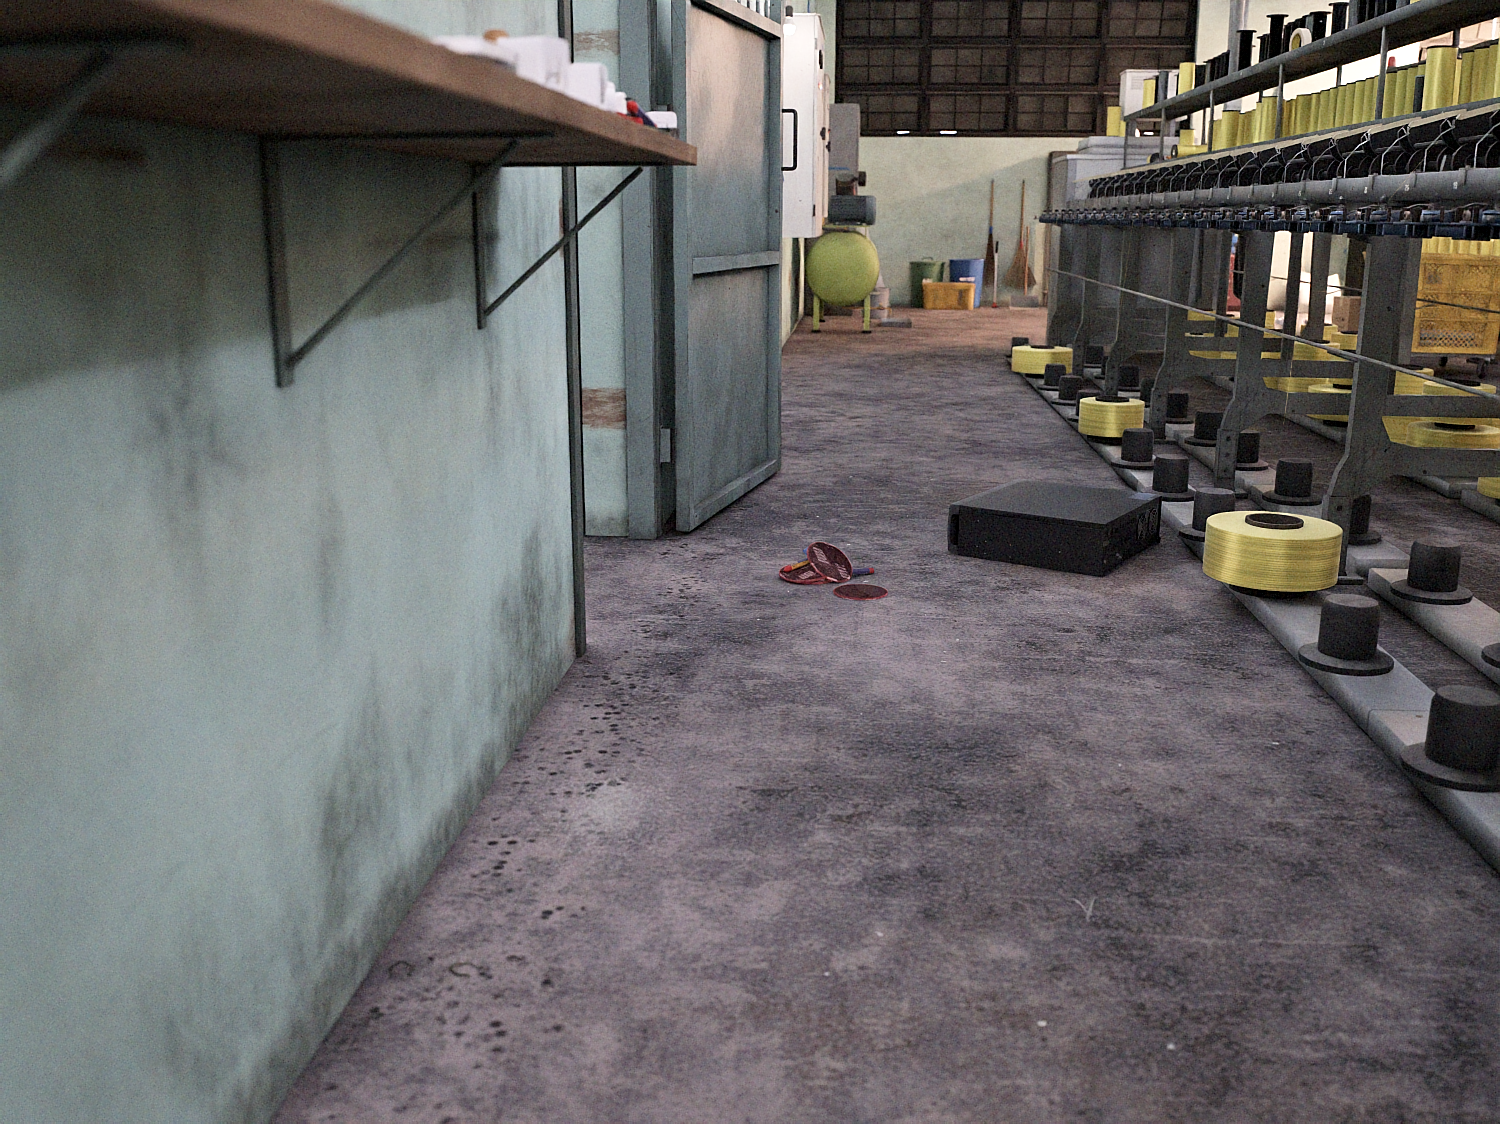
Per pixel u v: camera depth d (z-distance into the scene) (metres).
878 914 1.694
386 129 1.168
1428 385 4.376
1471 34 16.410
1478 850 1.843
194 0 0.506
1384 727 2.200
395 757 1.642
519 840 1.895
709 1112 1.314
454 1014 1.476
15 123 0.867
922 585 3.213
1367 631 2.449
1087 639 2.802
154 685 1.068
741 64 3.977
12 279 0.871
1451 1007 1.478
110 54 0.557
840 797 2.038
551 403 2.423
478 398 1.963
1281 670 2.607
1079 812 1.985
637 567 3.374
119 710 1.017
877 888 1.760
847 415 5.958
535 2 2.225
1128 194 6.809
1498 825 1.826
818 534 3.727
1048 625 2.899
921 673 2.593
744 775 2.119
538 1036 1.437
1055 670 2.610
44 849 0.921
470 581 1.945
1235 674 2.585
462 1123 1.294
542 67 1.122
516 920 1.677
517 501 2.201
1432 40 12.638
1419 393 4.771
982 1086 1.353
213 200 1.144
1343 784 2.077
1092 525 3.273
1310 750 2.212
